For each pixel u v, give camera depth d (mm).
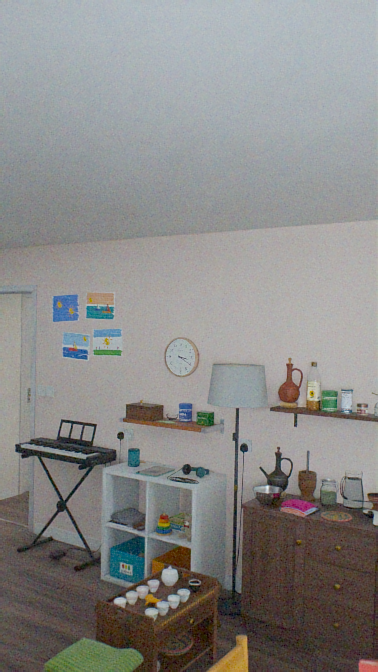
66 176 2726
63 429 5054
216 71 1567
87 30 1362
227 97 1744
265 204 3256
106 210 3524
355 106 1794
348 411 3639
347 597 3329
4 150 2332
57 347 5089
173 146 2234
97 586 4203
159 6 1253
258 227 4015
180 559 4374
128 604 3071
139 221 3878
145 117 1927
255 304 4090
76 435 4975
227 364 4060
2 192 3092
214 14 1281
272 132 2049
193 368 4315
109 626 2963
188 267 4380
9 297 6234
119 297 4727
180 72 1578
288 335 3961
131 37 1391
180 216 3669
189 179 2734
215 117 1913
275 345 4011
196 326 4344
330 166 2464
